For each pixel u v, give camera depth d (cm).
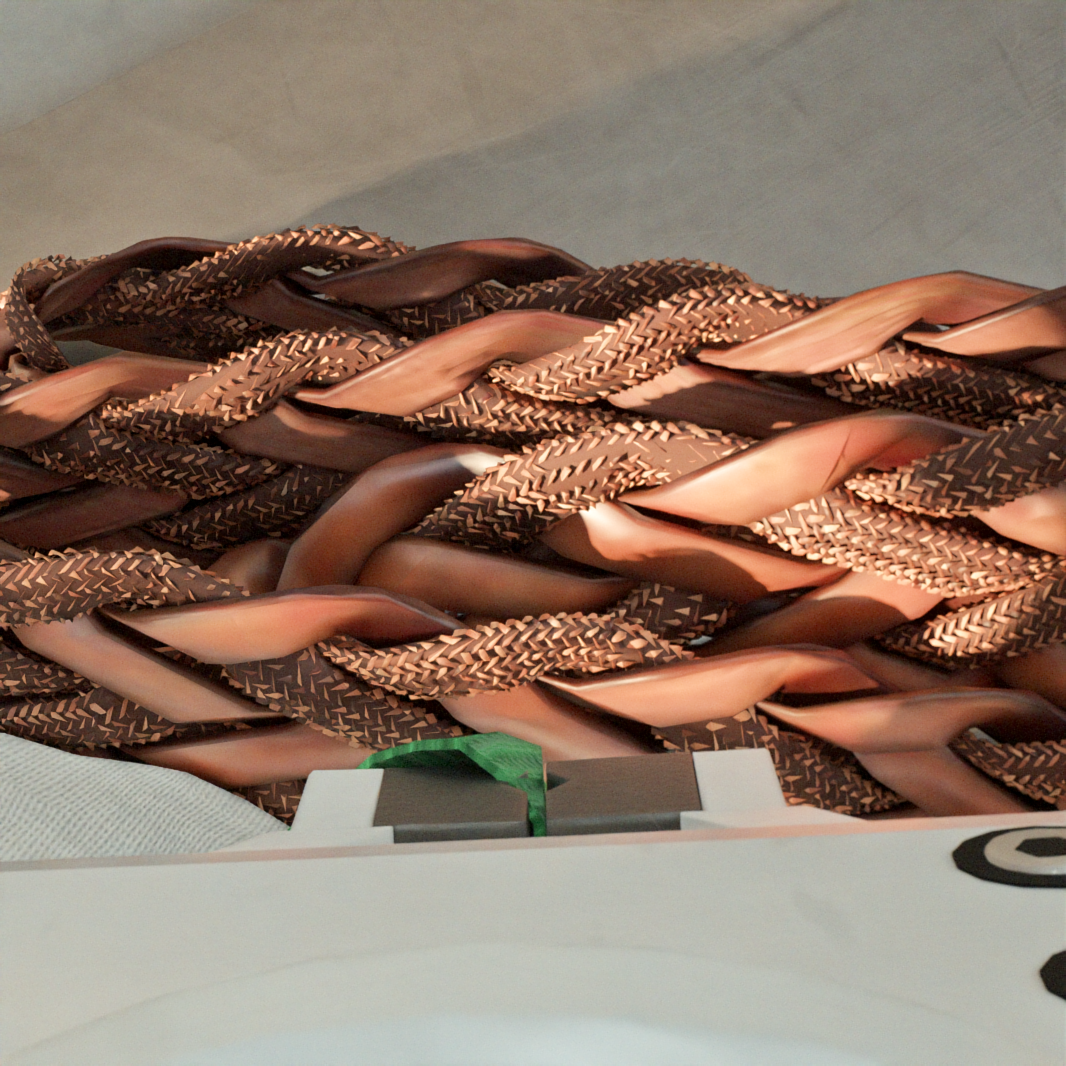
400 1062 6.4
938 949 10.4
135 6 34.6
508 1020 6.5
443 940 11.1
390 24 33.2
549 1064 6.4
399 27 33.2
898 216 30.9
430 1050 6.4
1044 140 31.3
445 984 6.7
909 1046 6.5
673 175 31.5
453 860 12.2
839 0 32.9
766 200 31.2
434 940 11.2
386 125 32.3
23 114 33.7
